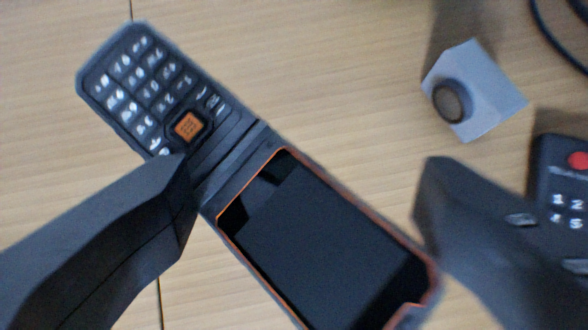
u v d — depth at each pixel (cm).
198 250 22.6
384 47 26.8
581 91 24.9
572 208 20.6
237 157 10.8
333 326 8.4
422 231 9.7
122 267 7.5
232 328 21.0
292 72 26.5
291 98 25.8
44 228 6.7
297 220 9.7
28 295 5.3
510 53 26.2
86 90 12.1
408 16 27.7
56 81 27.2
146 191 7.9
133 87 11.9
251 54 27.2
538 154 22.4
